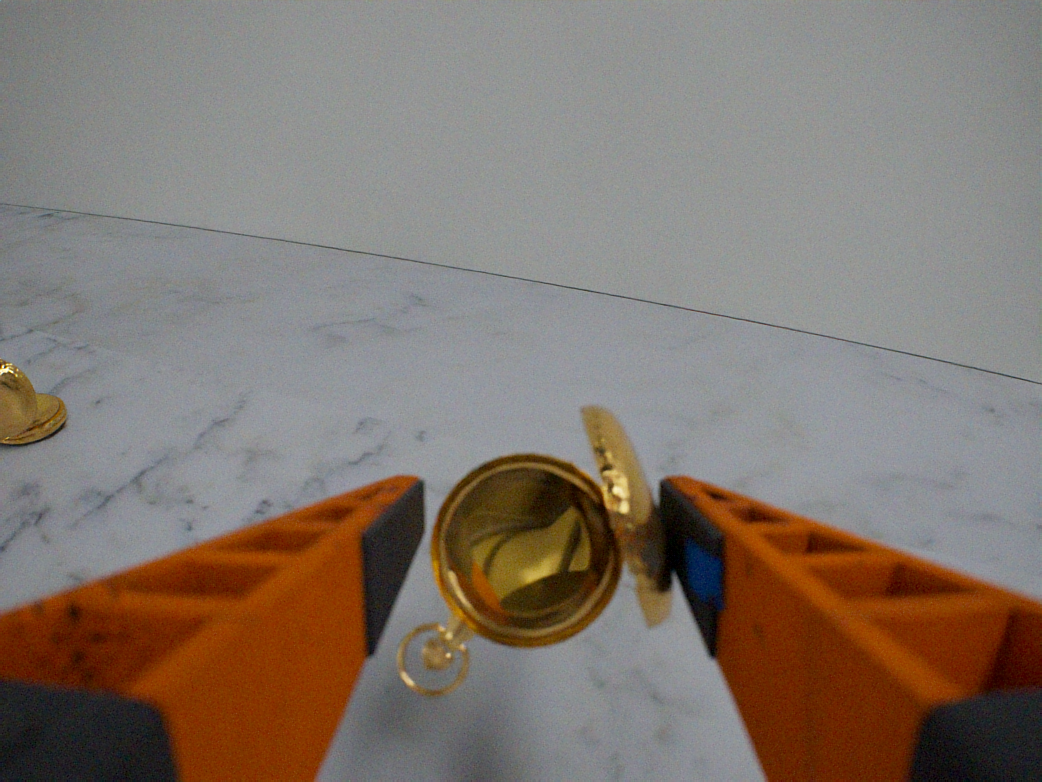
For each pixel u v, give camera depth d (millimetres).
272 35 448
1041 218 340
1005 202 344
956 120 336
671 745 173
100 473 258
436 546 124
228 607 52
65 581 208
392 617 207
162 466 265
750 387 352
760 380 359
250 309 406
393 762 165
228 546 72
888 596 64
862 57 340
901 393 356
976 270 366
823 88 355
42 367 329
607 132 406
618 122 401
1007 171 337
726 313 431
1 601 197
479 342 381
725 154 389
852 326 406
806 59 351
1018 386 373
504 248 462
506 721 178
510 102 417
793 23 345
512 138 427
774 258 405
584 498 122
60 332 370
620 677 192
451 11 403
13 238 520
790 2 340
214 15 454
